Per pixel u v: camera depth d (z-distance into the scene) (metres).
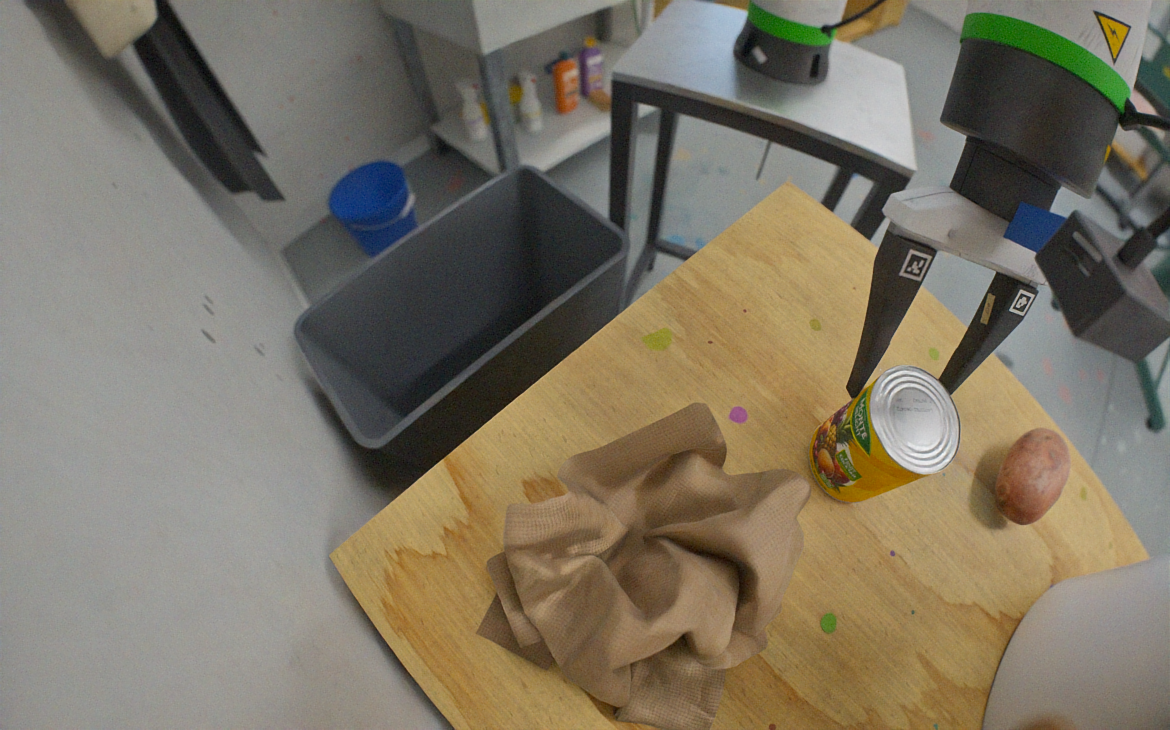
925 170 1.680
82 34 0.378
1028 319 1.351
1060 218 0.140
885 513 0.331
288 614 0.247
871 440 0.264
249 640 0.194
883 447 0.254
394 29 1.223
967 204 0.187
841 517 0.333
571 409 0.379
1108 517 0.300
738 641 0.277
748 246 0.443
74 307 0.202
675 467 0.332
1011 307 0.221
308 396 0.696
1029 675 0.220
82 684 0.082
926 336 0.396
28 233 0.169
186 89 0.624
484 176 1.666
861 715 0.266
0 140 0.146
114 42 0.324
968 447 0.348
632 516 0.339
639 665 0.291
